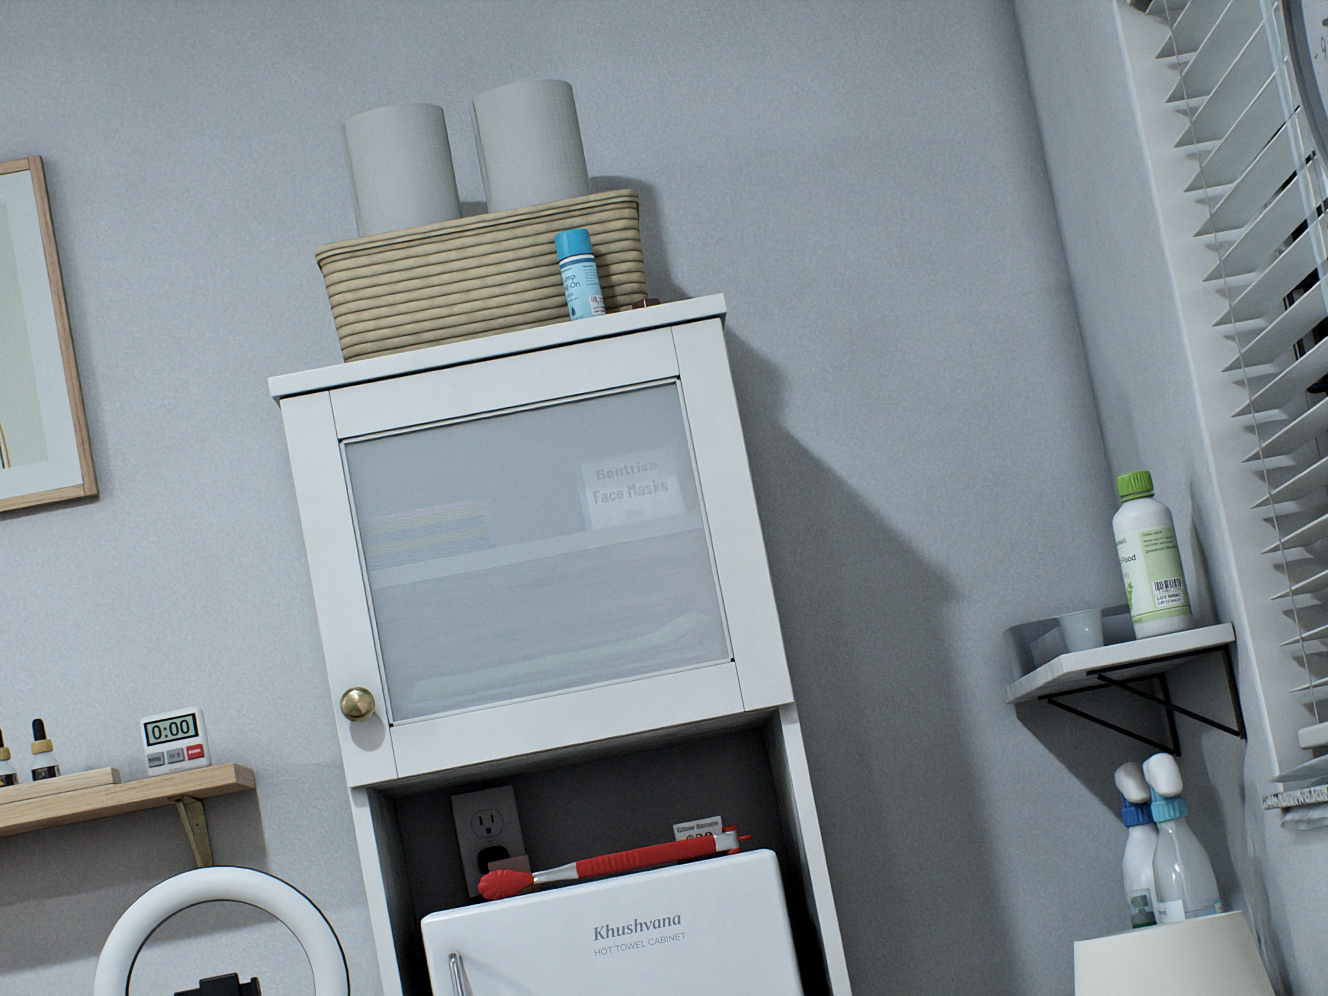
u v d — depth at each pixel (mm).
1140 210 3090
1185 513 3146
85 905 3454
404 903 3324
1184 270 3012
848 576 3514
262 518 3509
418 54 3576
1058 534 3524
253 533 3507
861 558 3516
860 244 3559
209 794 3418
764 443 3530
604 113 3572
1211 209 3020
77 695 3482
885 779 3487
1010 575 3517
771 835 3477
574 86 3575
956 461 3532
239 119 3564
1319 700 2964
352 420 3121
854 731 3493
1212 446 2992
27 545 3501
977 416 3538
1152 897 3172
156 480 3512
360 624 3096
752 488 3120
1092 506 3528
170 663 3488
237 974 3175
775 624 3104
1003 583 3516
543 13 3585
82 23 3574
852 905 3470
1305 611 2974
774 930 3078
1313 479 2799
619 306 3226
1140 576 3037
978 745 3494
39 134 3557
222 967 3449
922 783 3487
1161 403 3164
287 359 3531
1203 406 2996
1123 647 3007
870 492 3526
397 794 3363
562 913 3076
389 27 3580
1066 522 3526
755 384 3538
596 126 3570
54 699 3481
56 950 3448
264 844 3466
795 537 3518
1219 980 2691
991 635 3509
